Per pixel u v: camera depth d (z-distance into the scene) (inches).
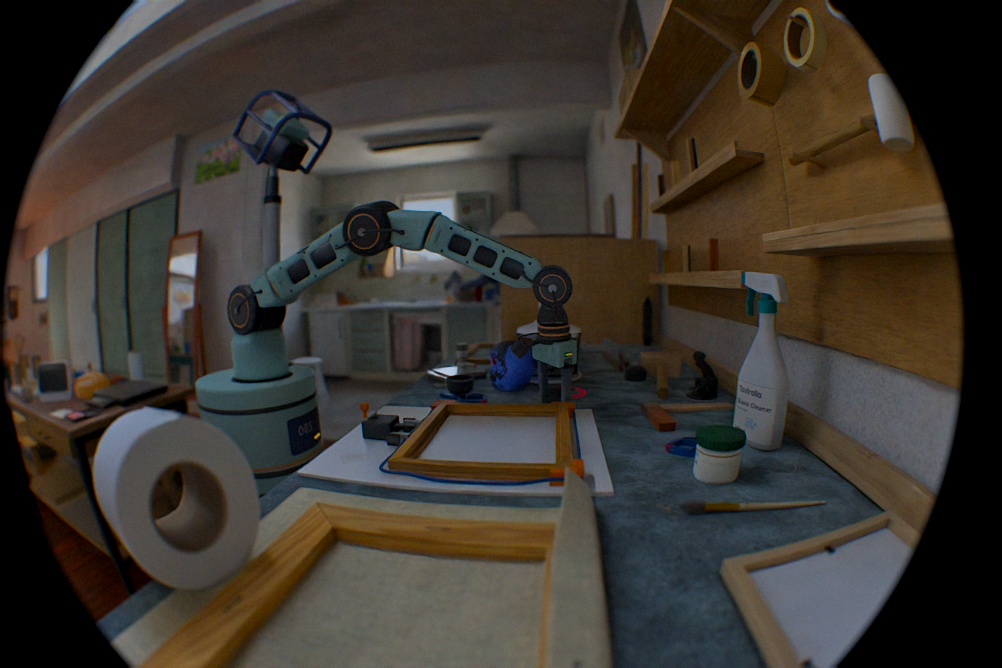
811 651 6.49
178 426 11.24
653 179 68.76
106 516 9.64
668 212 58.08
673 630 9.94
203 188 121.87
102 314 135.84
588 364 52.62
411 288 222.22
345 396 175.70
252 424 35.64
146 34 52.05
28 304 155.02
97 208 126.60
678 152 50.36
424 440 26.95
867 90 12.05
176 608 9.55
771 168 26.20
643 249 67.00
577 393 39.31
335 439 124.65
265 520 16.85
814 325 22.32
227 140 117.59
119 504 8.66
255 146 42.80
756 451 22.31
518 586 13.27
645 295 67.85
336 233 33.79
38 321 165.75
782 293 21.13
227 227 121.73
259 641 9.32
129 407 44.94
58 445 35.27
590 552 13.72
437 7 74.25
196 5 51.33
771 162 26.00
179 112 99.18
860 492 14.67
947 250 8.53
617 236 114.91
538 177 206.26
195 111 102.64
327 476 21.83
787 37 15.72
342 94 111.04
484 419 31.97
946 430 9.30
